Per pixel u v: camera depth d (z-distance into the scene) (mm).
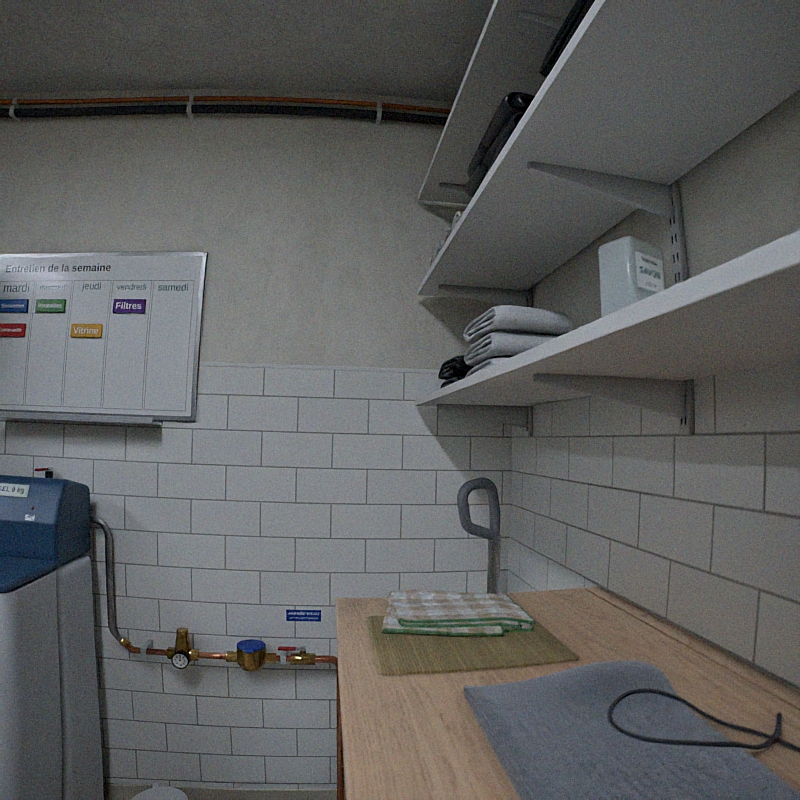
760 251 265
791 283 270
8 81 1413
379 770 407
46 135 1468
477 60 909
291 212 1551
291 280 1537
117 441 1440
